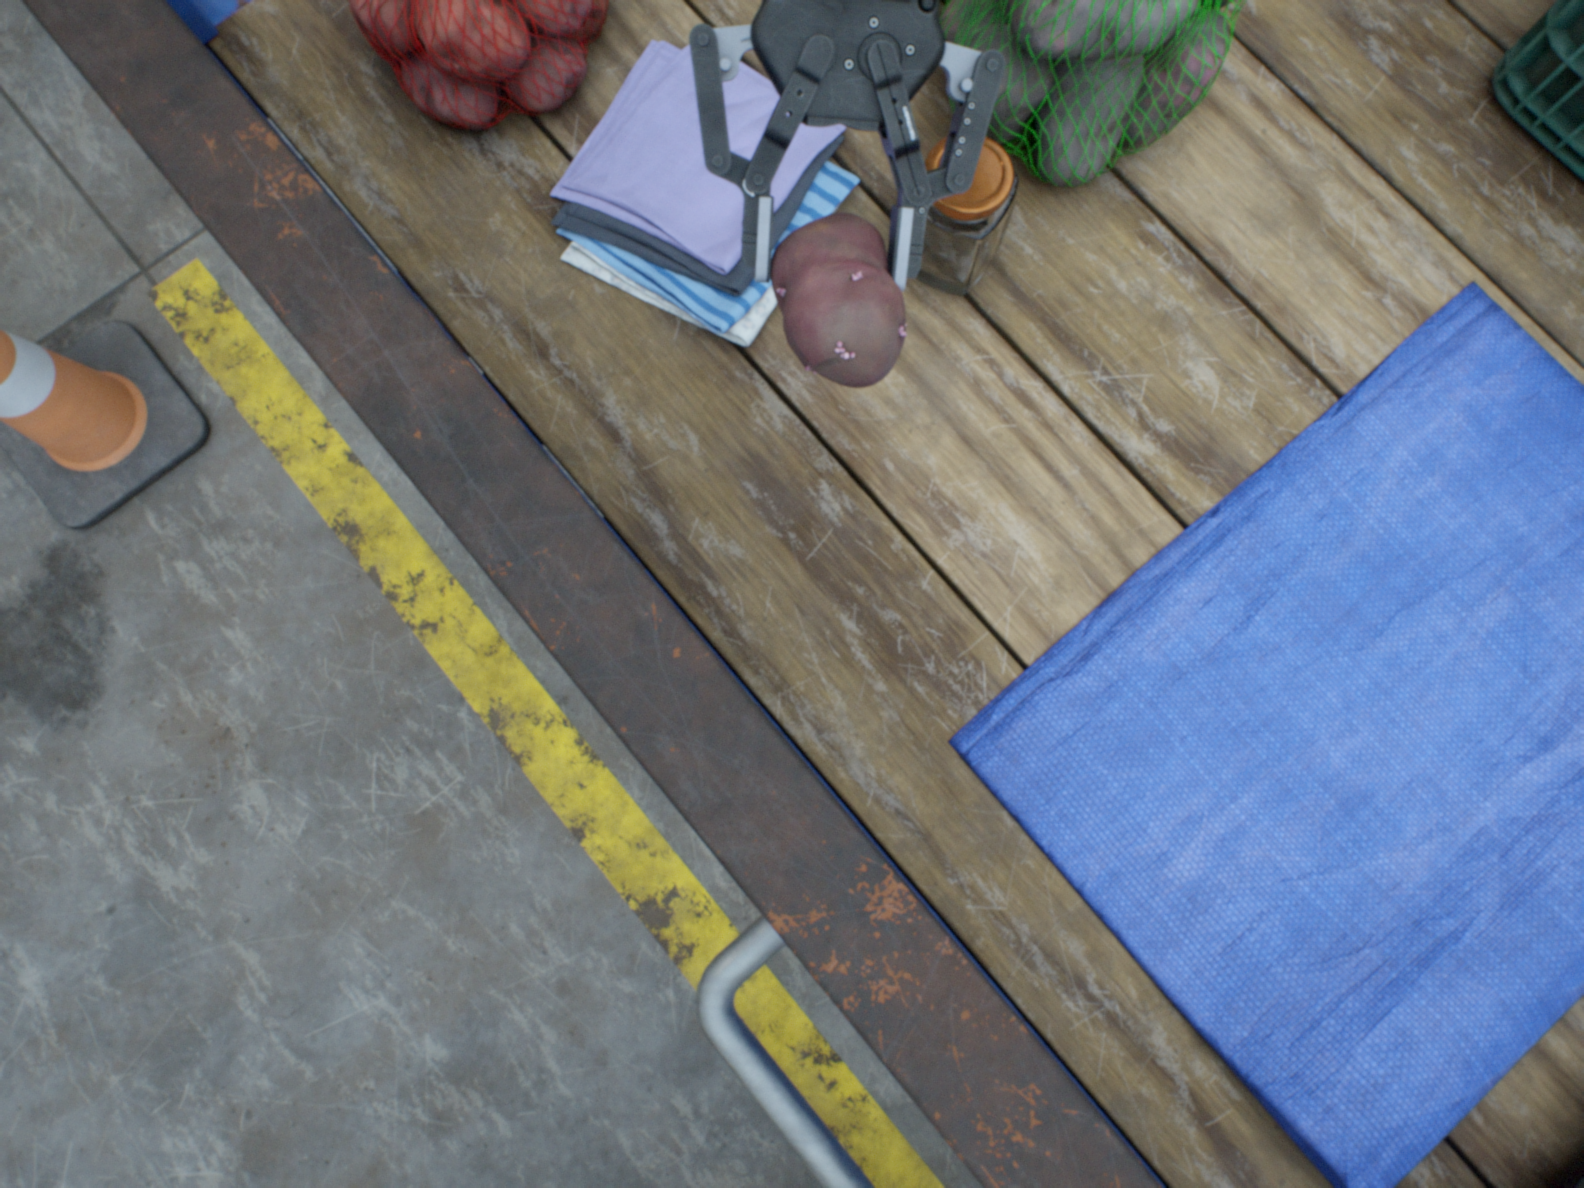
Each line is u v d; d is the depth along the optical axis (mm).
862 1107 1461
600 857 1524
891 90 438
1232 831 705
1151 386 772
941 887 697
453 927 1502
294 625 1587
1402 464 758
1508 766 712
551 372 766
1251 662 728
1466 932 670
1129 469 767
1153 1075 675
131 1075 1456
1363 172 810
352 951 1493
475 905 1509
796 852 313
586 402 762
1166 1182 664
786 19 430
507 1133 1448
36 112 1756
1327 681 726
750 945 368
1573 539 749
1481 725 721
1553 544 749
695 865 1525
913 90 446
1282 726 719
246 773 1541
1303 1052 658
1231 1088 674
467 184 796
